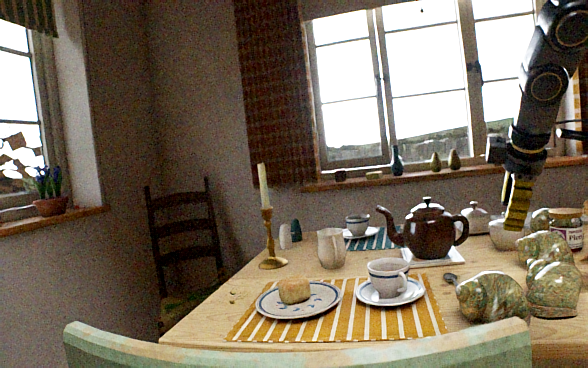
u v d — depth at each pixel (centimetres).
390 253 100.2
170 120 198.9
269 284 87.0
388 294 67.8
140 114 188.0
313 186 180.0
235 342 60.2
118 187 167.3
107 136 162.5
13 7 131.1
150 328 178.7
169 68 196.0
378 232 125.4
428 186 168.1
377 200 174.8
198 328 67.0
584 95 137.1
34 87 149.1
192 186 199.8
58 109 156.3
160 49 196.3
